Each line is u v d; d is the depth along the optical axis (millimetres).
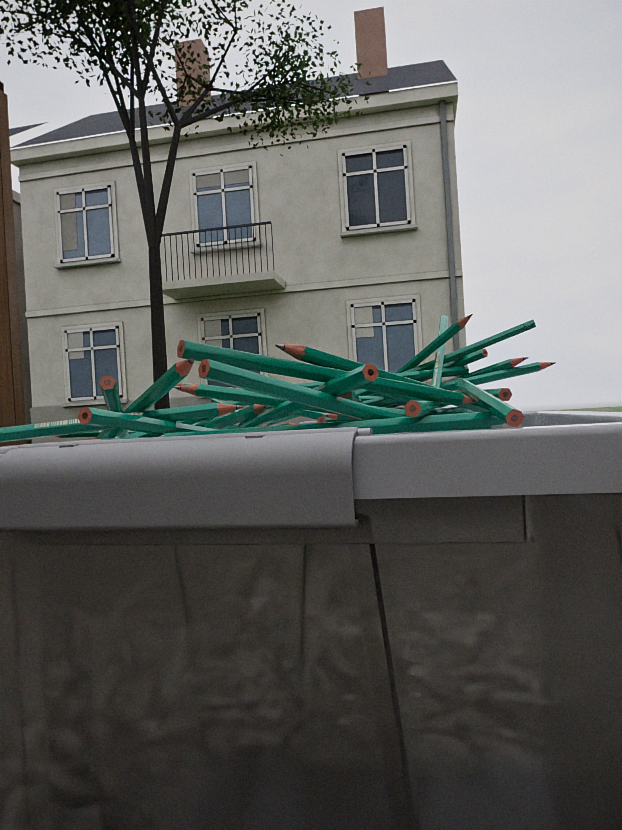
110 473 203
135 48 6810
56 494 208
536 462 176
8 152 2650
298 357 265
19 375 2650
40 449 219
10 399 2582
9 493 213
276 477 189
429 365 504
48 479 209
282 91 7942
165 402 6646
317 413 528
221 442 200
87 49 7629
